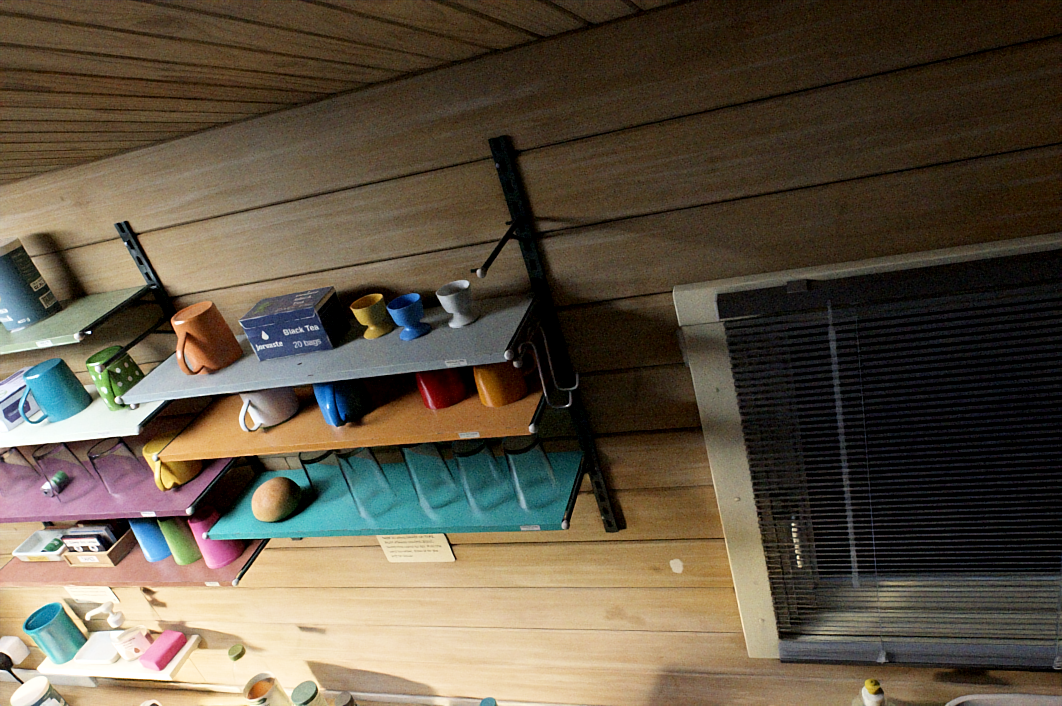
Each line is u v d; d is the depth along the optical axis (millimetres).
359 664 1749
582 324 1119
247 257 1206
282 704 1755
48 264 1322
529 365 1129
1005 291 900
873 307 951
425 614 1587
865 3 818
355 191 1095
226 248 1207
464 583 1501
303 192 1117
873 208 929
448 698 1728
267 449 1170
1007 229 904
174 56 664
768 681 1433
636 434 1202
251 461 1456
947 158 879
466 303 1053
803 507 1243
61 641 1872
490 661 1617
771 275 992
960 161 882
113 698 2055
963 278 892
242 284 1242
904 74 844
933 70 835
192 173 1148
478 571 1472
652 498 1264
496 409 1076
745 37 864
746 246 994
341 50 772
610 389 1168
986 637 1245
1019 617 1224
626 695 1563
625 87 926
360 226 1124
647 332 1099
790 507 1235
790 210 955
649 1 834
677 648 1447
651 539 1322
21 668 2201
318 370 1071
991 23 800
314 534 1253
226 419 1291
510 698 1672
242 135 1092
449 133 1013
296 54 750
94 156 1164
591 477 1264
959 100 844
